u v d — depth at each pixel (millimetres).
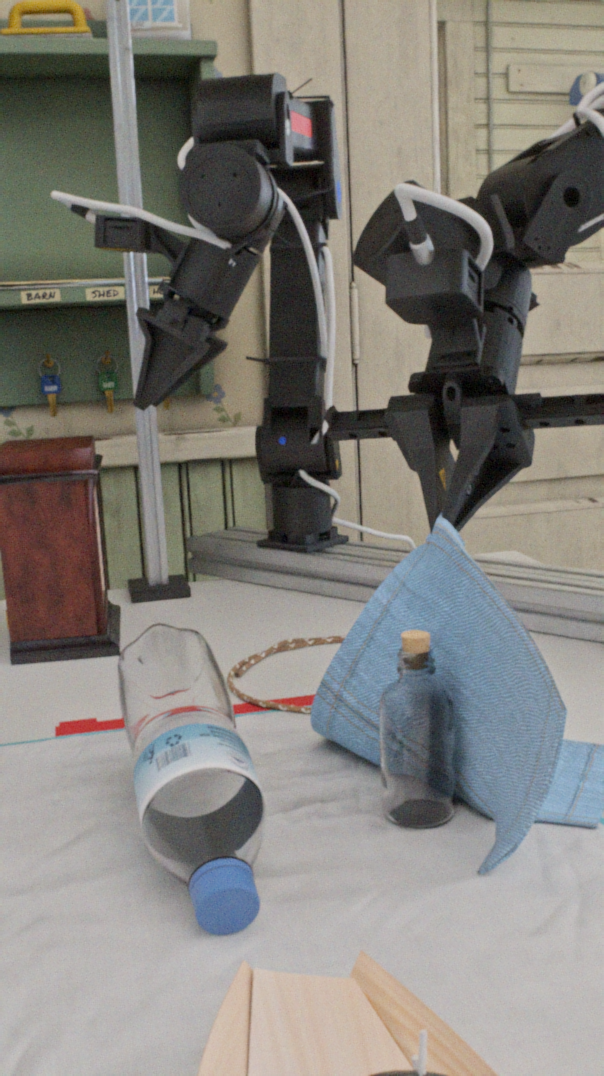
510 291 625
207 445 1301
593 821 522
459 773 544
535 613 859
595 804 541
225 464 1327
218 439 1303
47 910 468
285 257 1026
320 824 540
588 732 646
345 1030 338
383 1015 343
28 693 767
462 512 581
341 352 1325
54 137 1199
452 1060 328
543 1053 359
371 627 581
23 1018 392
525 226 626
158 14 1123
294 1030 334
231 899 432
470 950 423
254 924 450
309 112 970
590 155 627
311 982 348
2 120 1181
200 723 506
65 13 1122
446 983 402
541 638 845
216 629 915
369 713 580
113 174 1223
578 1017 378
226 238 799
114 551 1312
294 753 634
